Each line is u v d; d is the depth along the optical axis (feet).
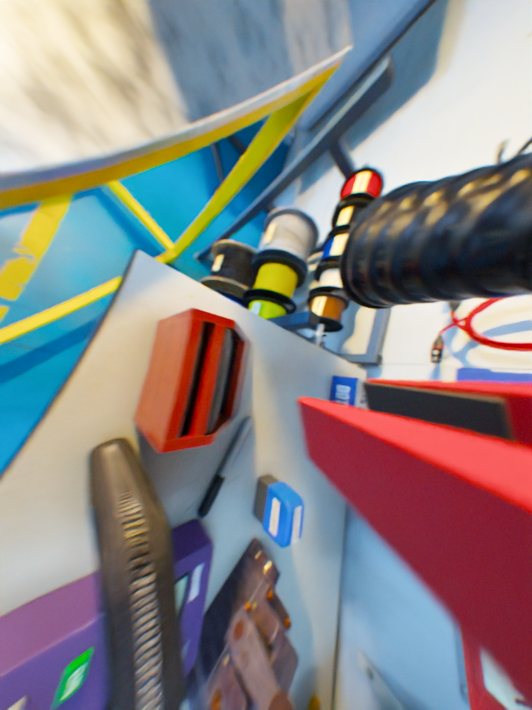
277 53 1.024
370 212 0.562
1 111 0.568
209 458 0.983
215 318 0.610
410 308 1.965
